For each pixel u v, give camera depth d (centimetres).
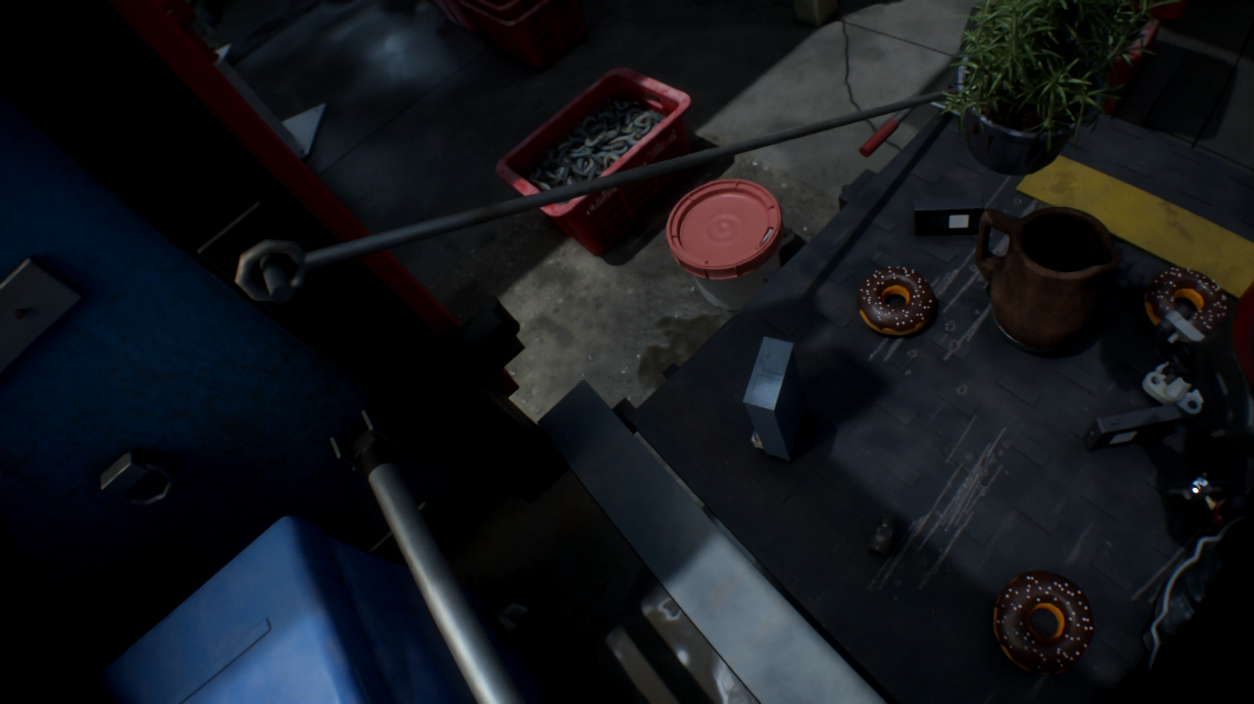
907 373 79.7
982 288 83.4
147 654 46.0
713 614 69.0
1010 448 69.3
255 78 436.5
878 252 92.7
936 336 81.4
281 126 343.9
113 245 42.3
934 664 58.3
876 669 60.0
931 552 65.5
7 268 38.0
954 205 86.2
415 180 278.5
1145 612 53.1
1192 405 63.1
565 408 93.6
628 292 197.2
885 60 226.6
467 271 228.5
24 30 30.8
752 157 217.3
